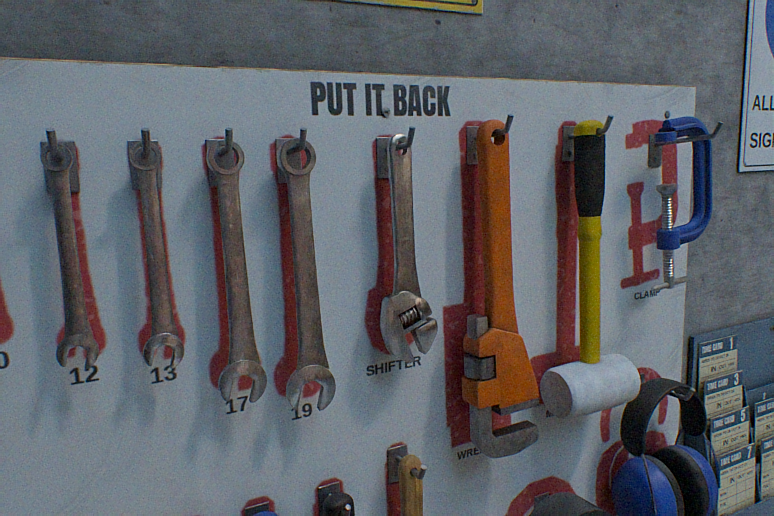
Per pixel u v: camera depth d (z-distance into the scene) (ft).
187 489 1.600
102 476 1.498
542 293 2.074
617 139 2.137
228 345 1.598
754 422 2.771
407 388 1.875
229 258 1.472
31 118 1.328
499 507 2.118
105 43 1.477
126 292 1.465
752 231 2.758
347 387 1.778
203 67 1.476
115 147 1.411
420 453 1.931
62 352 1.324
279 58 1.674
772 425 2.832
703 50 2.447
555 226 2.060
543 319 2.093
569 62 2.141
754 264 2.799
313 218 1.658
